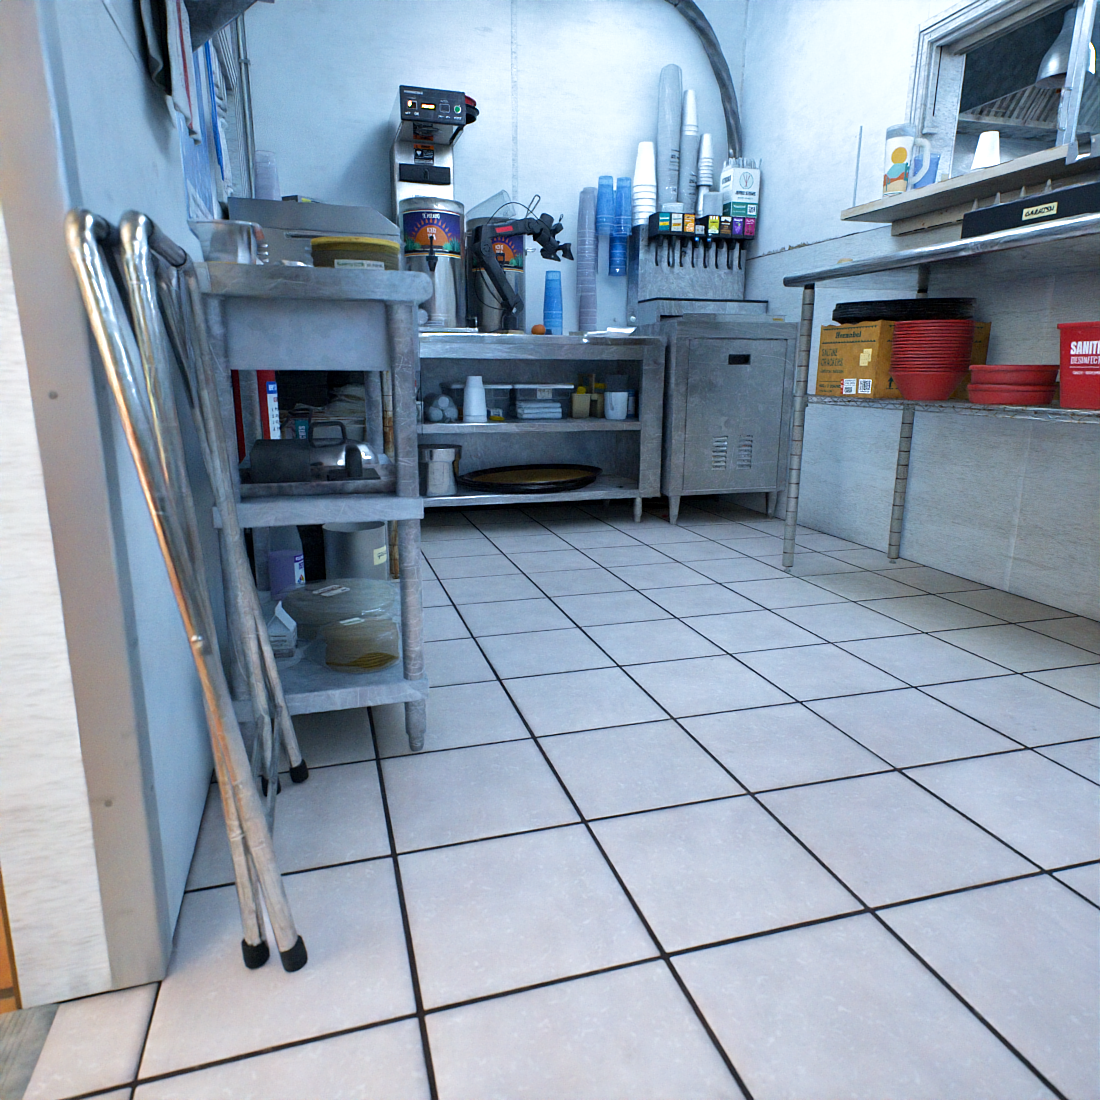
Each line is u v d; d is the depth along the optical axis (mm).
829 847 1226
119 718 874
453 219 3202
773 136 3741
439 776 1426
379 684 1456
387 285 1286
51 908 901
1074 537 2382
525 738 1576
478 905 1088
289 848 1215
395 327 1330
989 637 2186
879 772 1456
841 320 2461
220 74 2853
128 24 1142
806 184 3520
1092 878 1164
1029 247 1807
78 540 824
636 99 3826
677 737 1580
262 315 1309
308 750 1521
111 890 913
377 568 1995
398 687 1463
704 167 3863
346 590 1795
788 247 3673
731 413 3619
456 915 1069
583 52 3708
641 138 3874
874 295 3140
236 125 3176
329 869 1165
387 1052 860
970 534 2752
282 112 3401
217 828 1267
